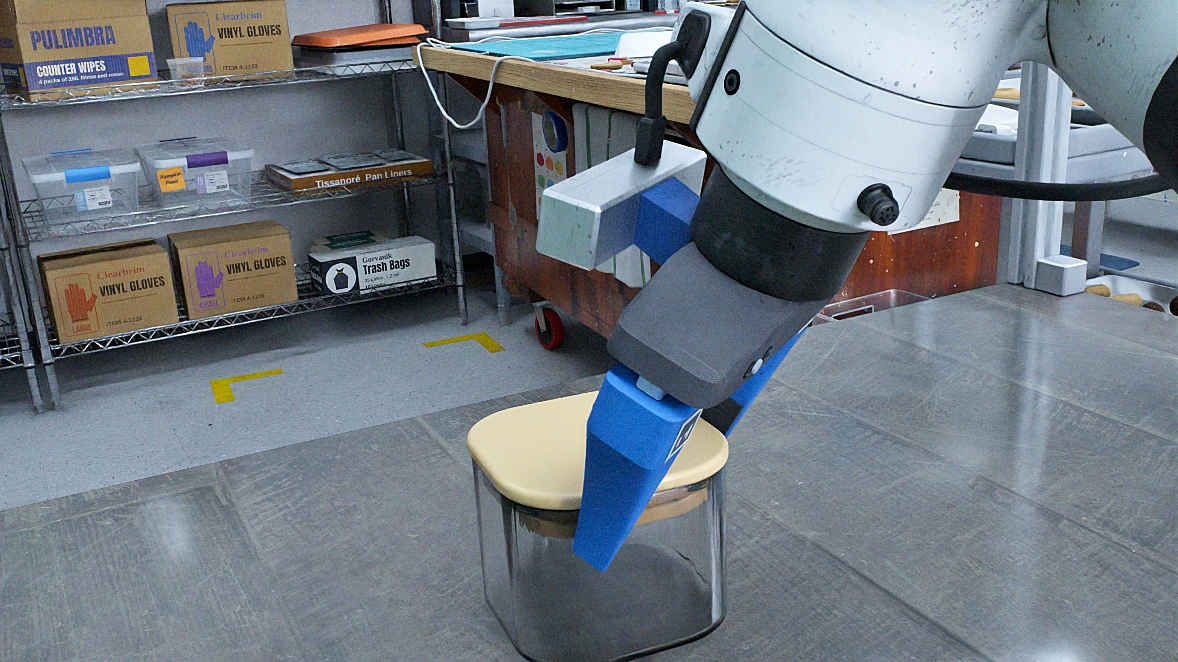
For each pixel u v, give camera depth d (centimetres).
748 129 35.4
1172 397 71.5
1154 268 376.5
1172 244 404.5
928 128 34.1
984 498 59.7
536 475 45.6
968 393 73.8
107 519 62.5
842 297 188.8
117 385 316.4
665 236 41.9
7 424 291.8
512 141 300.7
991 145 114.6
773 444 67.6
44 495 249.5
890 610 50.0
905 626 48.8
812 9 33.2
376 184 328.5
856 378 77.4
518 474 45.8
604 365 312.2
